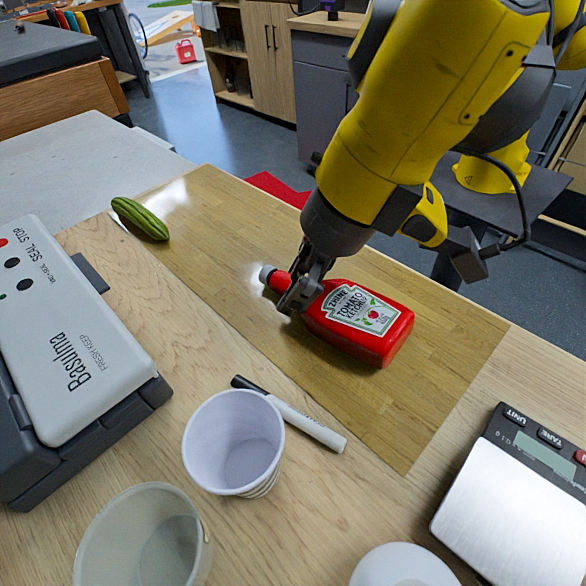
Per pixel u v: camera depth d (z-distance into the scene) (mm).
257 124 3070
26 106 1080
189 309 460
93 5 2985
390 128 230
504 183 836
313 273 338
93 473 327
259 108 3029
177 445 340
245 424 313
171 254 538
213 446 295
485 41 182
